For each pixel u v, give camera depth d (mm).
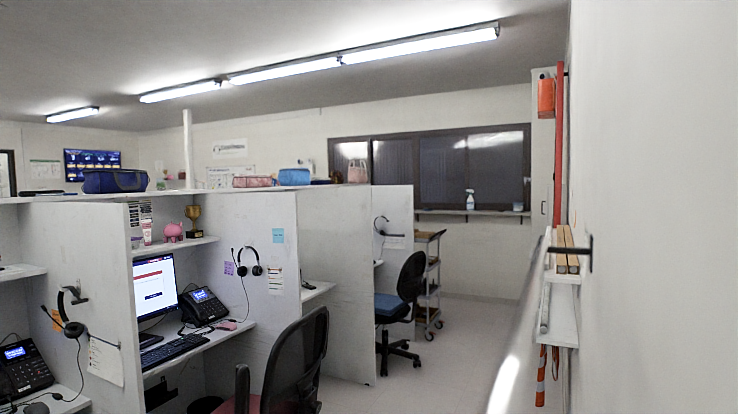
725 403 178
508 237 4366
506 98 4262
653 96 333
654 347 316
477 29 2538
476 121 4429
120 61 3071
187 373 2166
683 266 249
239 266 2015
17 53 2749
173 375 2084
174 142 6813
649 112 348
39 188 5828
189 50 2890
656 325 312
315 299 2890
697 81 225
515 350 322
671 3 274
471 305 4433
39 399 1285
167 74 3501
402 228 3433
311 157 5499
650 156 345
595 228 829
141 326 1918
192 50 2892
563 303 1654
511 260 4370
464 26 2566
